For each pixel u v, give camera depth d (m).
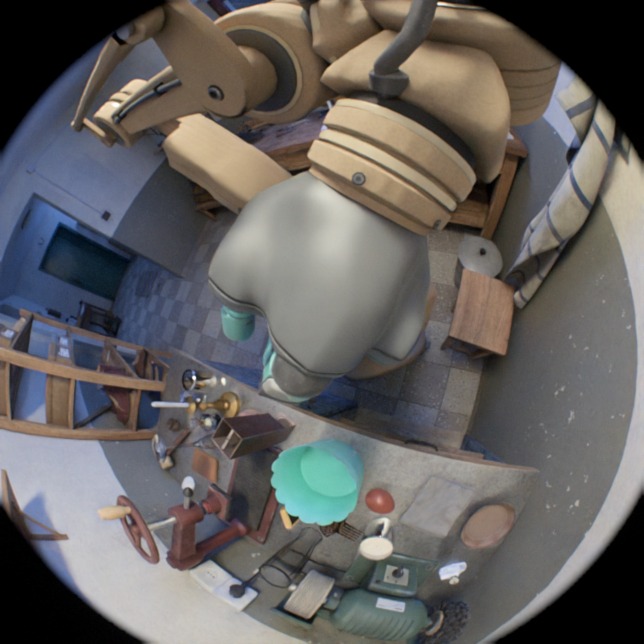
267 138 1.022
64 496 0.197
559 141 0.200
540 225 0.347
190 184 1.955
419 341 0.980
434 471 0.386
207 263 2.189
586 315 0.254
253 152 0.218
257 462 0.511
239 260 0.070
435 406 1.086
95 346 1.499
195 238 2.285
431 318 1.223
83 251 2.581
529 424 0.420
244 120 1.176
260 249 0.071
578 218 0.210
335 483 0.456
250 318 0.162
